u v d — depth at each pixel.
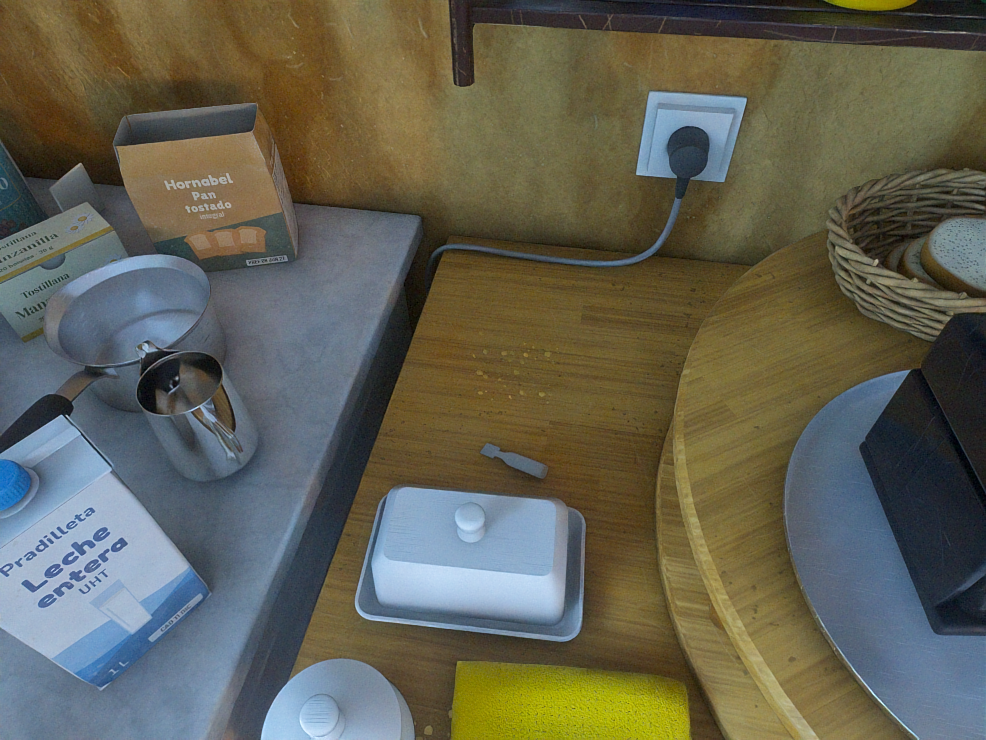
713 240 0.757
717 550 0.421
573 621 0.501
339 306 0.704
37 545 0.364
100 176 0.861
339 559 0.549
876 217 0.583
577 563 0.528
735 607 0.397
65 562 0.383
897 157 0.648
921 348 0.523
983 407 0.332
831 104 0.623
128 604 0.441
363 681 0.414
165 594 0.464
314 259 0.754
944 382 0.362
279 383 0.639
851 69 0.597
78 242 0.671
